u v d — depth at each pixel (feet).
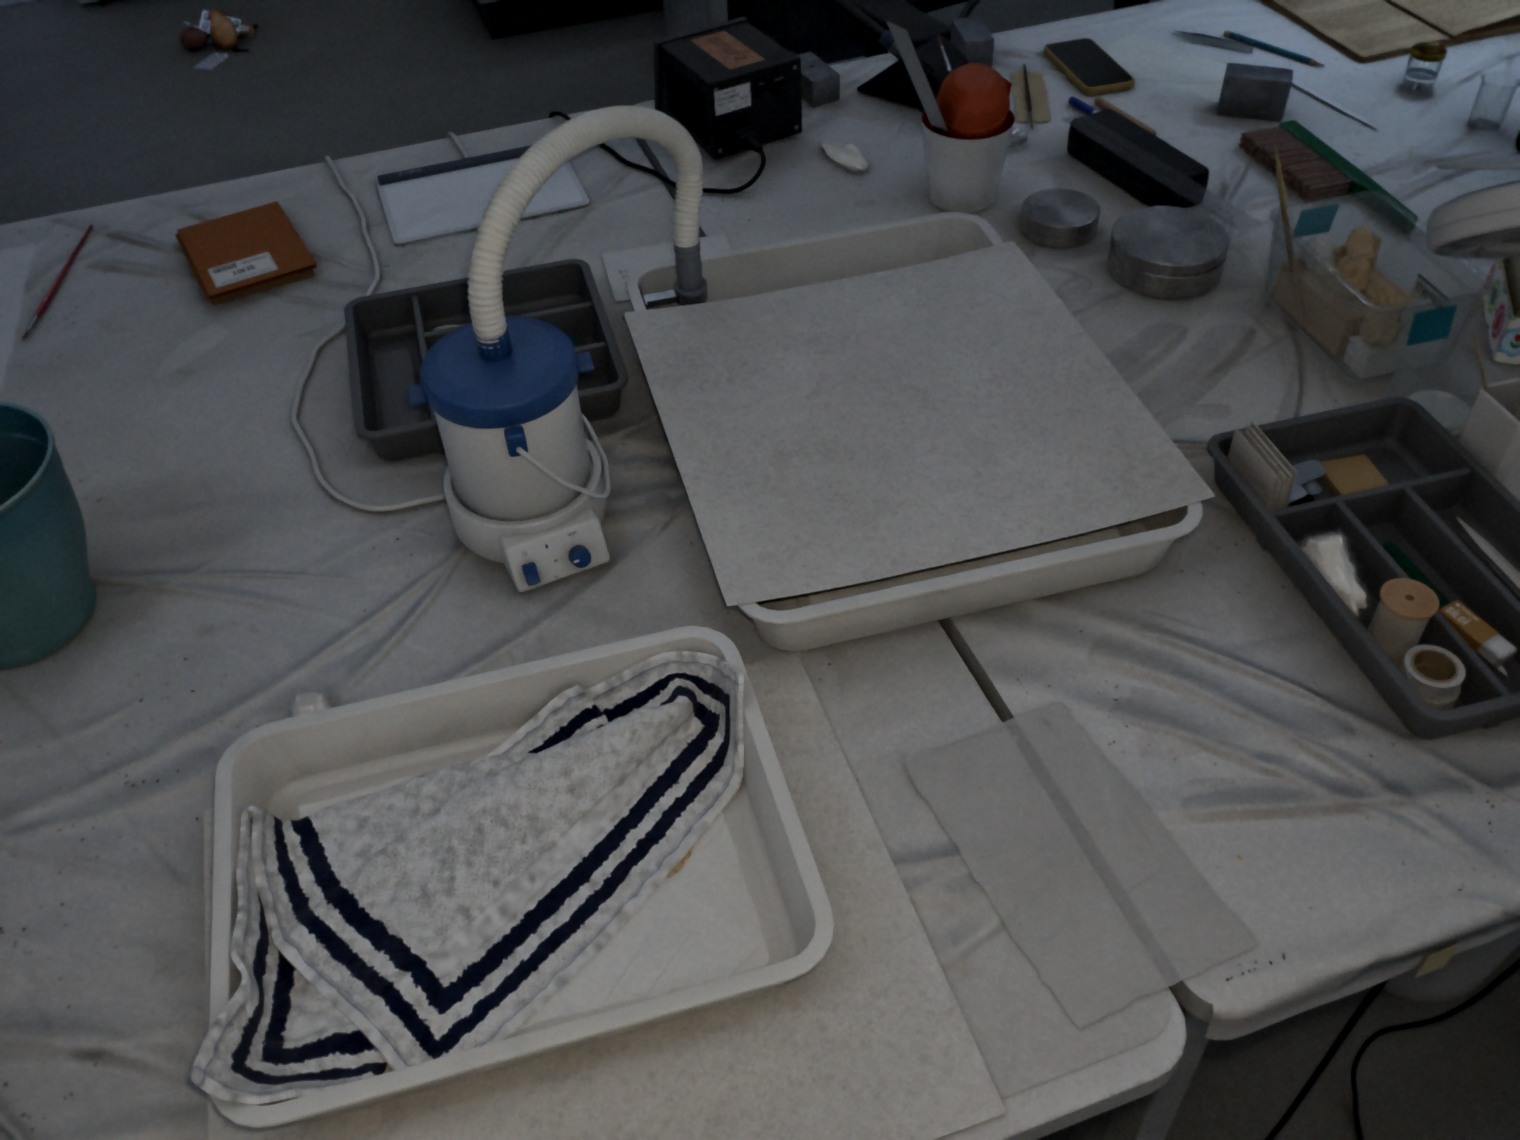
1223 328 4.475
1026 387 3.946
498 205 3.287
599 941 2.880
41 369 4.571
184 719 3.419
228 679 3.512
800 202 5.190
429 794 3.139
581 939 2.884
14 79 12.191
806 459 3.752
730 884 2.984
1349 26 6.077
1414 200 5.026
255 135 11.193
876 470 3.708
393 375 4.422
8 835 3.178
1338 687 3.350
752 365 4.082
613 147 5.574
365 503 4.002
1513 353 4.247
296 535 3.910
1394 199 4.903
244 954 2.753
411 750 3.267
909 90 5.663
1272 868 2.985
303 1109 2.484
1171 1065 2.675
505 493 3.586
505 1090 2.680
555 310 4.471
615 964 2.854
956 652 3.488
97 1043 2.777
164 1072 2.735
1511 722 3.249
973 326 4.185
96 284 4.953
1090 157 5.248
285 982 2.816
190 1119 2.666
